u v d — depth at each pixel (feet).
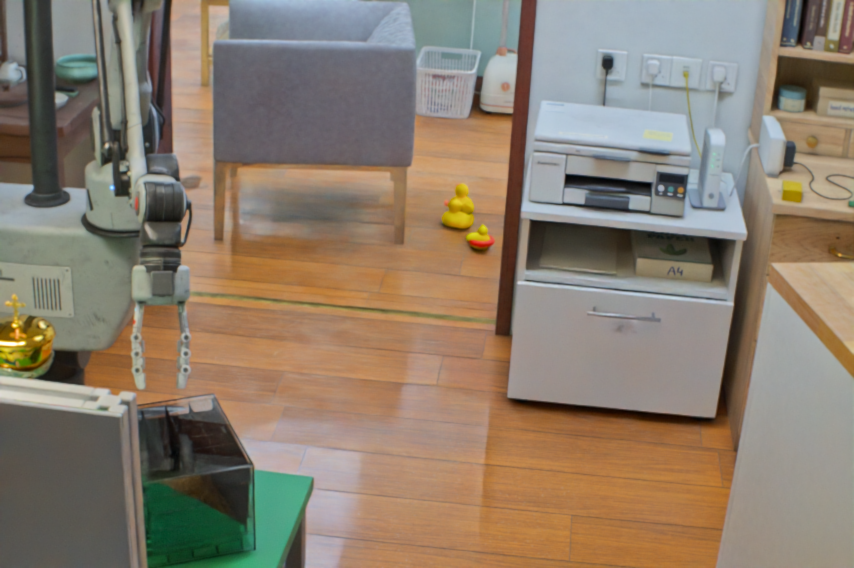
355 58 15.133
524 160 13.414
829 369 7.729
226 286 14.954
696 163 13.291
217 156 15.572
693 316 12.321
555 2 12.705
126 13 6.877
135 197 6.686
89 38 13.270
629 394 12.741
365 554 10.745
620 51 12.859
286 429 12.354
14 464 4.126
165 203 6.593
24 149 12.005
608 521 11.358
